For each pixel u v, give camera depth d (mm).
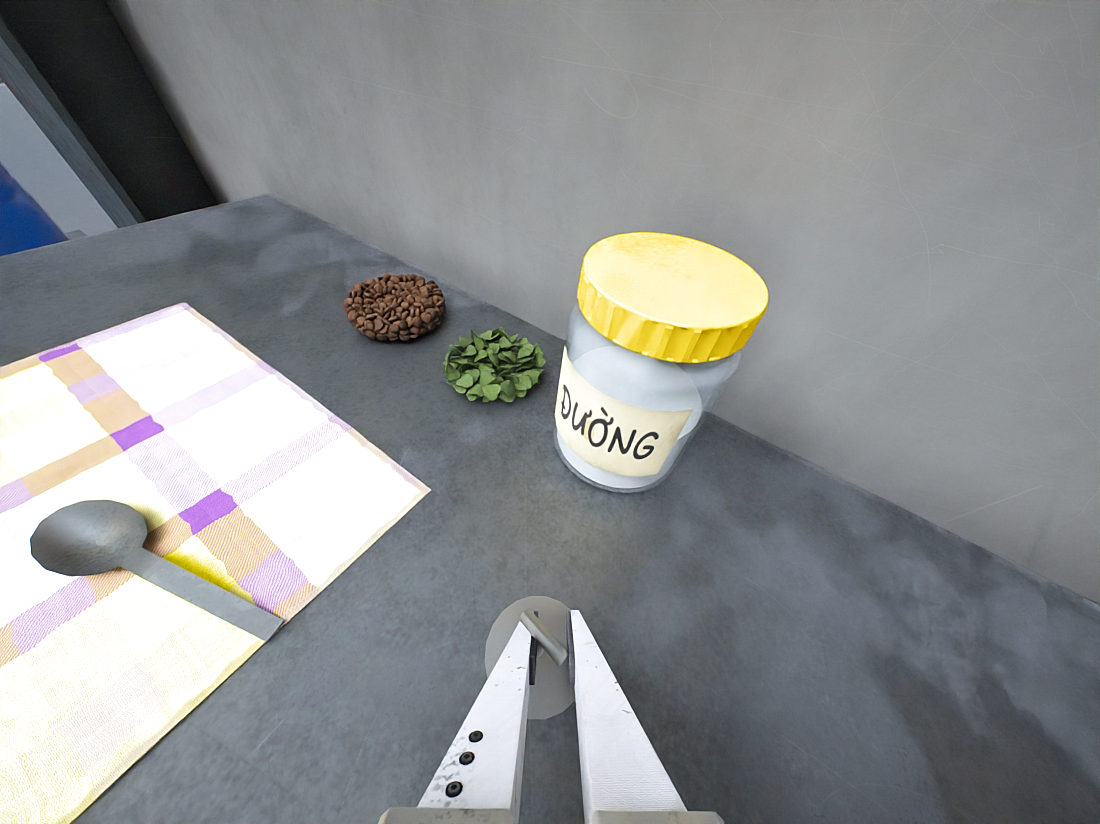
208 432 226
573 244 259
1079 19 114
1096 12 112
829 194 169
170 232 377
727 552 204
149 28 401
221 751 138
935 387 189
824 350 208
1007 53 124
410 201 327
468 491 215
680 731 153
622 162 210
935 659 178
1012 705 169
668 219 214
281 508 199
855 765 150
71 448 212
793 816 139
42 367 248
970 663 178
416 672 158
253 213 419
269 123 378
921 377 190
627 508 217
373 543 191
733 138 176
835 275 185
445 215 313
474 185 278
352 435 232
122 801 129
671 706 158
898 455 218
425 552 191
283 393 251
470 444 237
